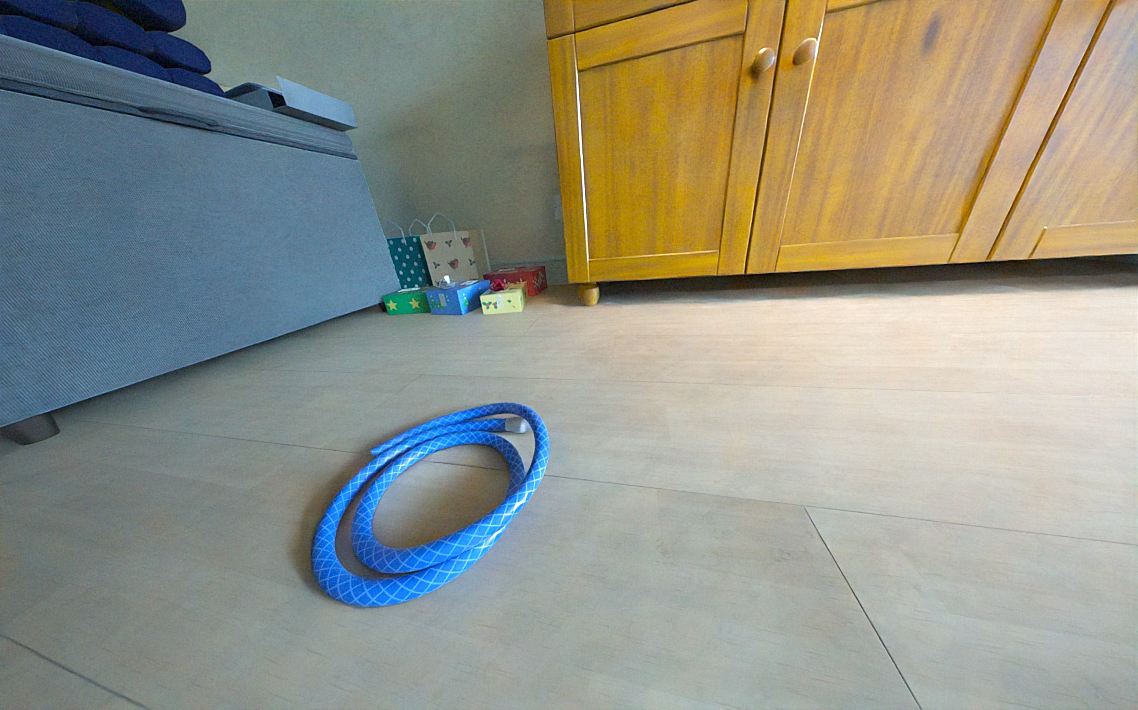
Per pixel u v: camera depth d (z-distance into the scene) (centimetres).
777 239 65.9
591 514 24.6
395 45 102.0
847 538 21.0
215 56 117.5
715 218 67.3
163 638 19.3
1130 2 43.6
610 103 62.9
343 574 20.7
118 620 20.6
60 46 47.0
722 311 69.9
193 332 57.2
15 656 19.2
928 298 64.7
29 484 35.2
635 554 21.3
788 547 20.8
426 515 26.0
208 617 20.2
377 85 108.6
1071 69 47.3
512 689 15.7
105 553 25.6
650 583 19.6
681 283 101.9
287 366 63.8
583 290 83.4
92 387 46.7
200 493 31.2
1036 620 16.2
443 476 30.1
